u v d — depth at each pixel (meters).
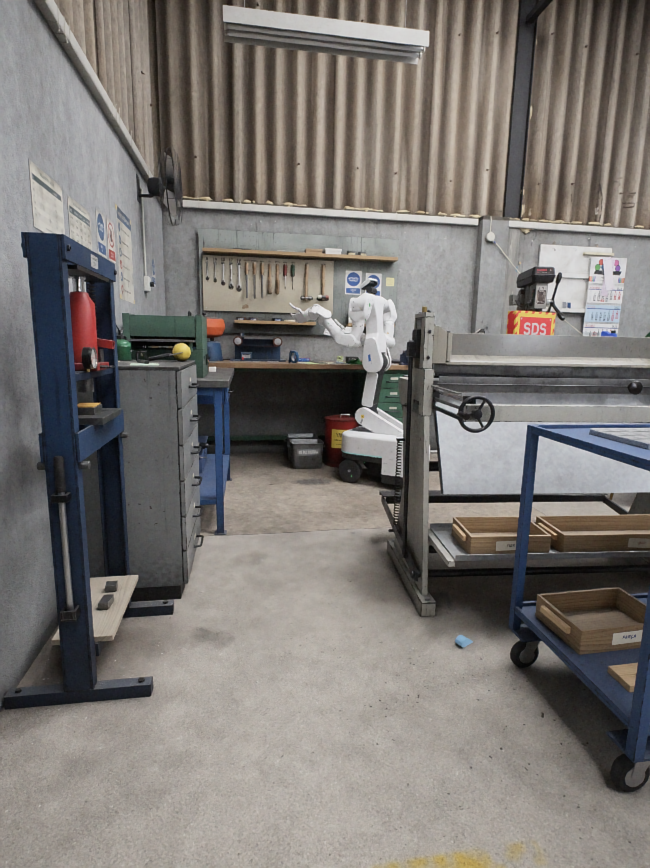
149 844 1.053
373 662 1.671
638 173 4.926
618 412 1.669
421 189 4.666
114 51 2.947
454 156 4.620
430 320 1.946
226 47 4.198
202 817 1.115
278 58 4.229
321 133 4.399
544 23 4.557
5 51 1.487
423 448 1.988
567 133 4.784
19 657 1.538
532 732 1.381
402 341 4.813
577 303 5.013
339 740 1.340
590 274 4.929
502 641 1.805
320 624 1.890
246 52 4.222
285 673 1.606
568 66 4.636
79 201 2.139
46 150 1.788
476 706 1.476
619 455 1.171
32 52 1.677
